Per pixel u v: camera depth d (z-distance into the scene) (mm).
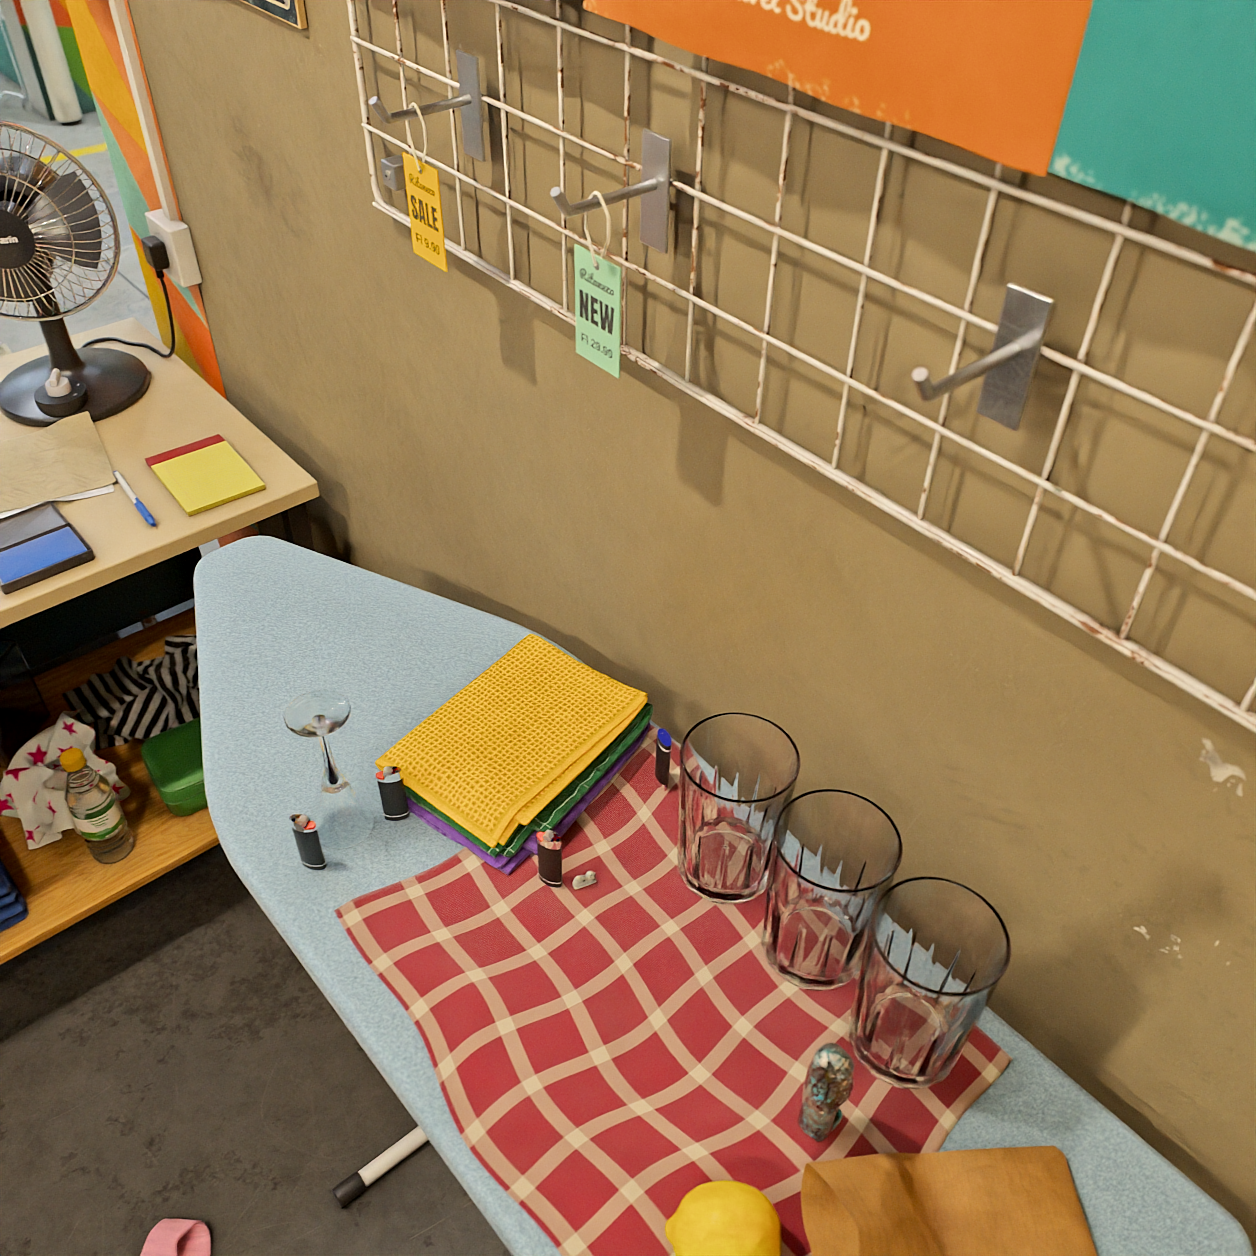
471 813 964
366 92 1064
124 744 1934
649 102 806
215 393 1701
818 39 581
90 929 1919
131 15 1448
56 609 2030
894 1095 822
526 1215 757
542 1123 802
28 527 1450
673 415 941
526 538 1235
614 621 1165
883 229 699
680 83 775
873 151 680
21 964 1869
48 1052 1758
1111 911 800
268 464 1567
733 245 803
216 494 1501
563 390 1052
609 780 1021
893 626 846
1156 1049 826
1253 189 456
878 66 565
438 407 1261
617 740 1031
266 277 1477
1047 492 690
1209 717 670
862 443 790
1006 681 783
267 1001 1828
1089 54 493
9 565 1376
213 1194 1608
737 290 820
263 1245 1560
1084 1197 772
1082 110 505
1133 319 601
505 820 951
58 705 1998
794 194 741
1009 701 789
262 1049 1768
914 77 555
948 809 888
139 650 2104
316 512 1721
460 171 1027
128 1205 1595
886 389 752
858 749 944
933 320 699
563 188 895
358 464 1511
